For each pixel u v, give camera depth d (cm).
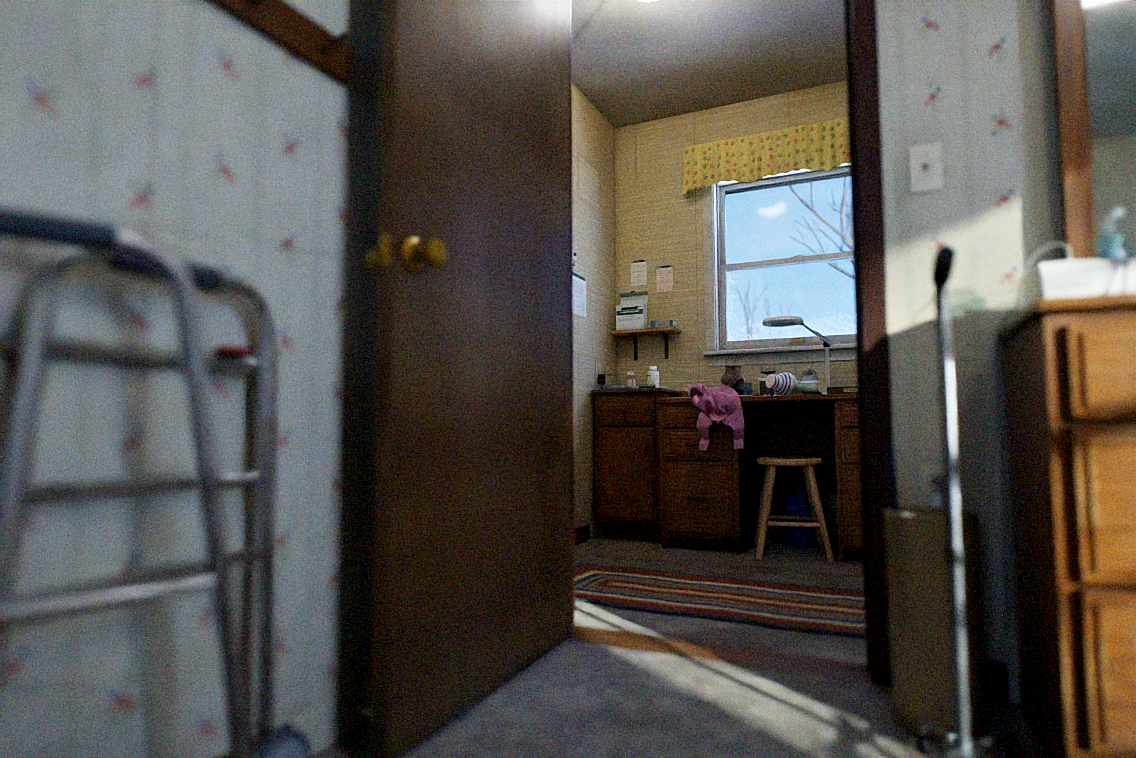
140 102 98.2
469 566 142.3
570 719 138.1
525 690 153.5
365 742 128.4
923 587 129.8
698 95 376.6
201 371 85.2
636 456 352.6
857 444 294.6
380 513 119.8
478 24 153.0
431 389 131.7
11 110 83.5
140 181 97.8
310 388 125.3
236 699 83.9
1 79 82.7
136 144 97.5
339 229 133.4
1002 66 153.8
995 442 150.0
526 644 165.0
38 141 86.1
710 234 386.3
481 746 126.5
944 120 158.2
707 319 384.1
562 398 189.7
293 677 119.6
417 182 129.6
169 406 100.6
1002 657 147.0
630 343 404.7
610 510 357.0
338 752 124.4
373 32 144.4
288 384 120.8
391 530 119.2
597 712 141.4
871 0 165.2
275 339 118.5
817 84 365.1
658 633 195.6
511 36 167.8
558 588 183.2
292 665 119.5
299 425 122.7
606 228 399.4
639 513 350.0
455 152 142.4
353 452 134.8
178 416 101.8
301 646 121.4
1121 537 102.2
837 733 131.2
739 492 319.0
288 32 121.1
